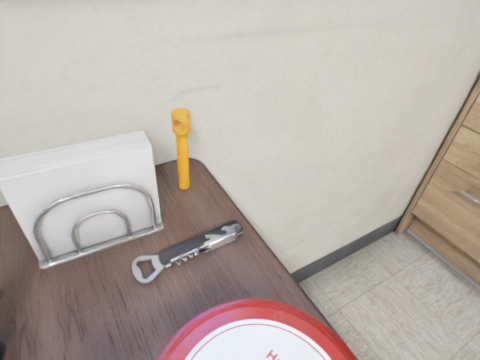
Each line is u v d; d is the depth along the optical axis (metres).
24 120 0.395
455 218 1.153
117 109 0.450
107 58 0.404
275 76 0.563
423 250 1.345
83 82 0.405
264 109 0.595
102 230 0.371
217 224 0.421
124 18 0.387
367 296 1.156
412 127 0.947
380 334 1.044
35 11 0.338
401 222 1.371
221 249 0.389
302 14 0.516
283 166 0.727
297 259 1.067
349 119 0.755
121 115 0.458
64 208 0.329
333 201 0.957
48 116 0.407
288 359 0.226
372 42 0.641
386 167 1.012
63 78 0.391
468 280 1.234
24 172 0.289
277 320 0.249
